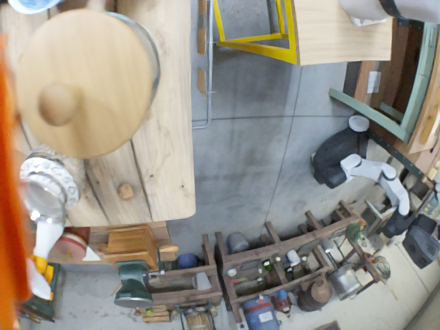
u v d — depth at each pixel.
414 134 0.650
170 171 0.345
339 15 0.296
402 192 1.015
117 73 0.096
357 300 1.727
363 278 1.979
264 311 1.488
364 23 0.302
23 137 0.228
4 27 0.121
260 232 2.200
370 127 1.487
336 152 1.473
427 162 0.907
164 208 0.394
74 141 0.111
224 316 1.798
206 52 0.995
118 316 1.650
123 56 0.092
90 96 0.098
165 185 0.360
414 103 0.641
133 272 0.439
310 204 2.138
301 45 0.331
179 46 0.231
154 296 1.542
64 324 1.342
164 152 0.320
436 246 0.607
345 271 1.753
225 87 1.143
